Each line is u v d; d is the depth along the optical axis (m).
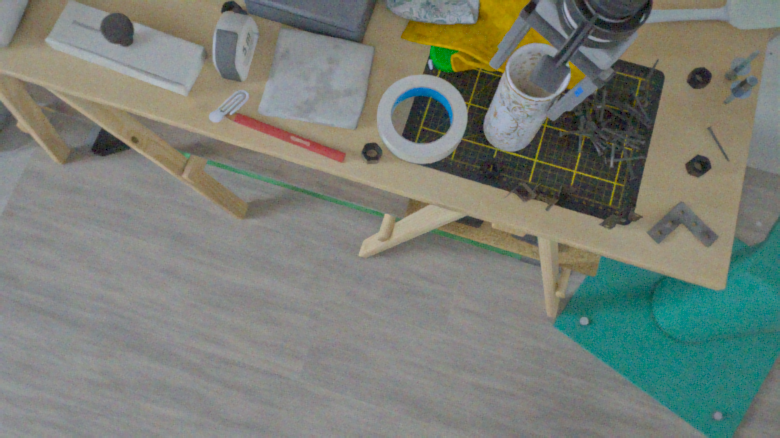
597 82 0.578
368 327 1.473
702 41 0.846
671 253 0.765
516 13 0.806
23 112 1.211
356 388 1.435
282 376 1.440
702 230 0.769
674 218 0.773
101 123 1.077
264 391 1.431
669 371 1.442
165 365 1.445
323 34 0.835
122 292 1.489
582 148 0.799
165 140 1.270
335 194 1.243
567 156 0.795
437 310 1.486
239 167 1.256
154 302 1.484
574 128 0.806
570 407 1.430
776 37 1.134
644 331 1.466
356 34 0.810
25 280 1.495
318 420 1.415
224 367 1.445
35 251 1.514
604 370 1.454
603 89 0.775
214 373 1.441
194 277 1.501
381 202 1.239
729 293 1.159
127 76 0.822
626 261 0.771
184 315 1.476
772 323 1.104
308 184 1.248
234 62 0.775
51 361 1.444
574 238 0.769
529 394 1.437
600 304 1.482
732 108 0.819
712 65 0.836
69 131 1.600
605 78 0.569
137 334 1.463
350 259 1.517
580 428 1.418
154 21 0.844
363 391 1.433
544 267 1.073
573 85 0.799
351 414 1.419
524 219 0.775
